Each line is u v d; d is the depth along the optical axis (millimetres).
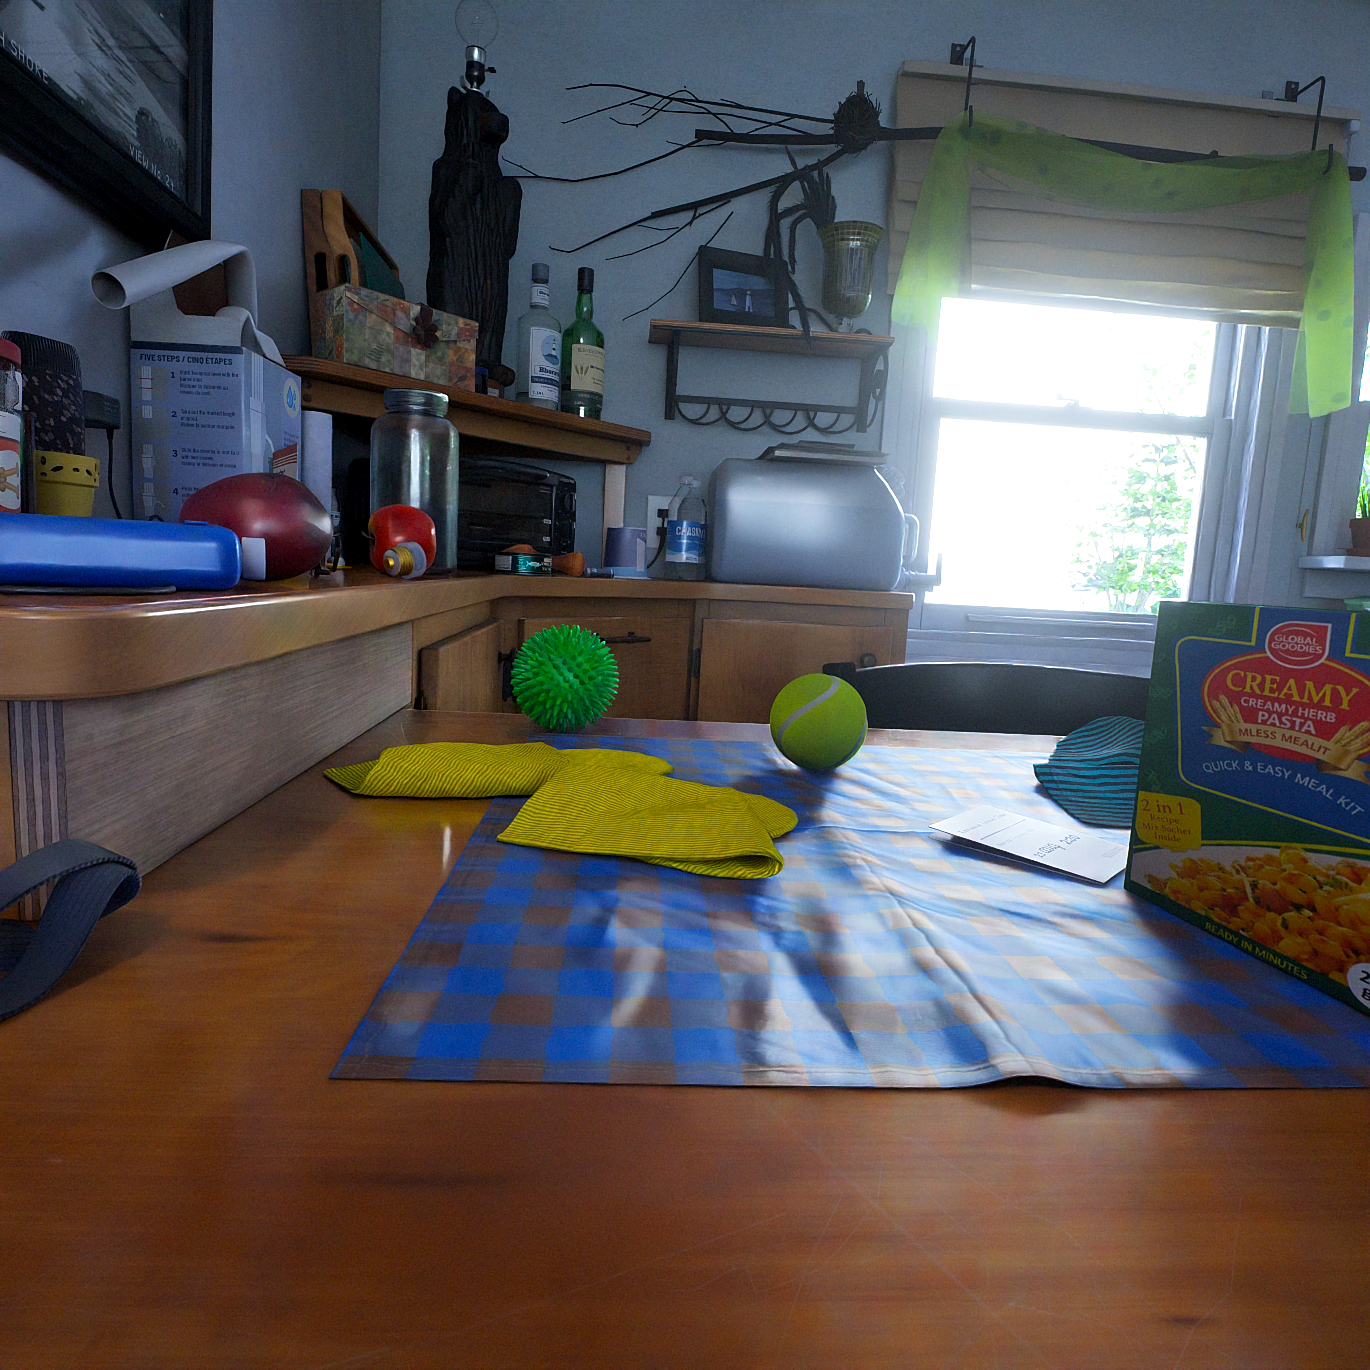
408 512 808
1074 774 569
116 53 780
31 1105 199
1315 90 1842
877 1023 256
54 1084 207
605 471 1835
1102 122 1786
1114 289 1802
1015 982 287
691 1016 255
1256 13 1813
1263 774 314
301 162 1345
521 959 285
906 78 1762
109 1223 166
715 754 619
